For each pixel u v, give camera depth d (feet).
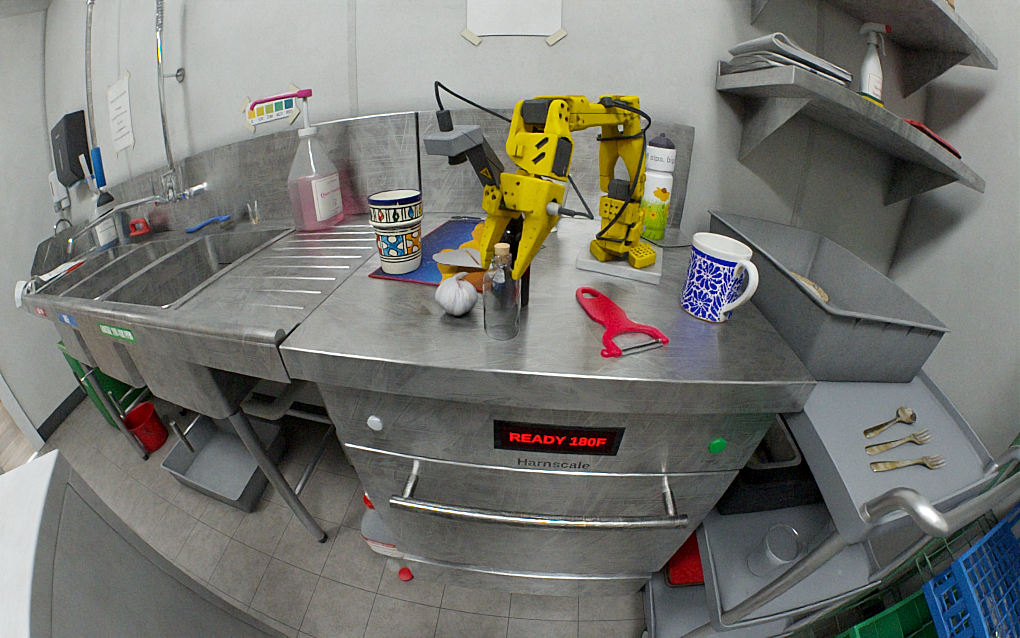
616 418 1.298
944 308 1.754
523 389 1.159
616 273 1.758
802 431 1.114
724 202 2.609
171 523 2.744
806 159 2.258
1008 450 0.462
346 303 1.488
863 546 1.391
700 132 2.351
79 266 2.368
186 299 1.532
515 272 1.133
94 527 0.530
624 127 1.305
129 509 2.639
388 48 2.239
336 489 3.721
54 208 2.785
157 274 2.109
